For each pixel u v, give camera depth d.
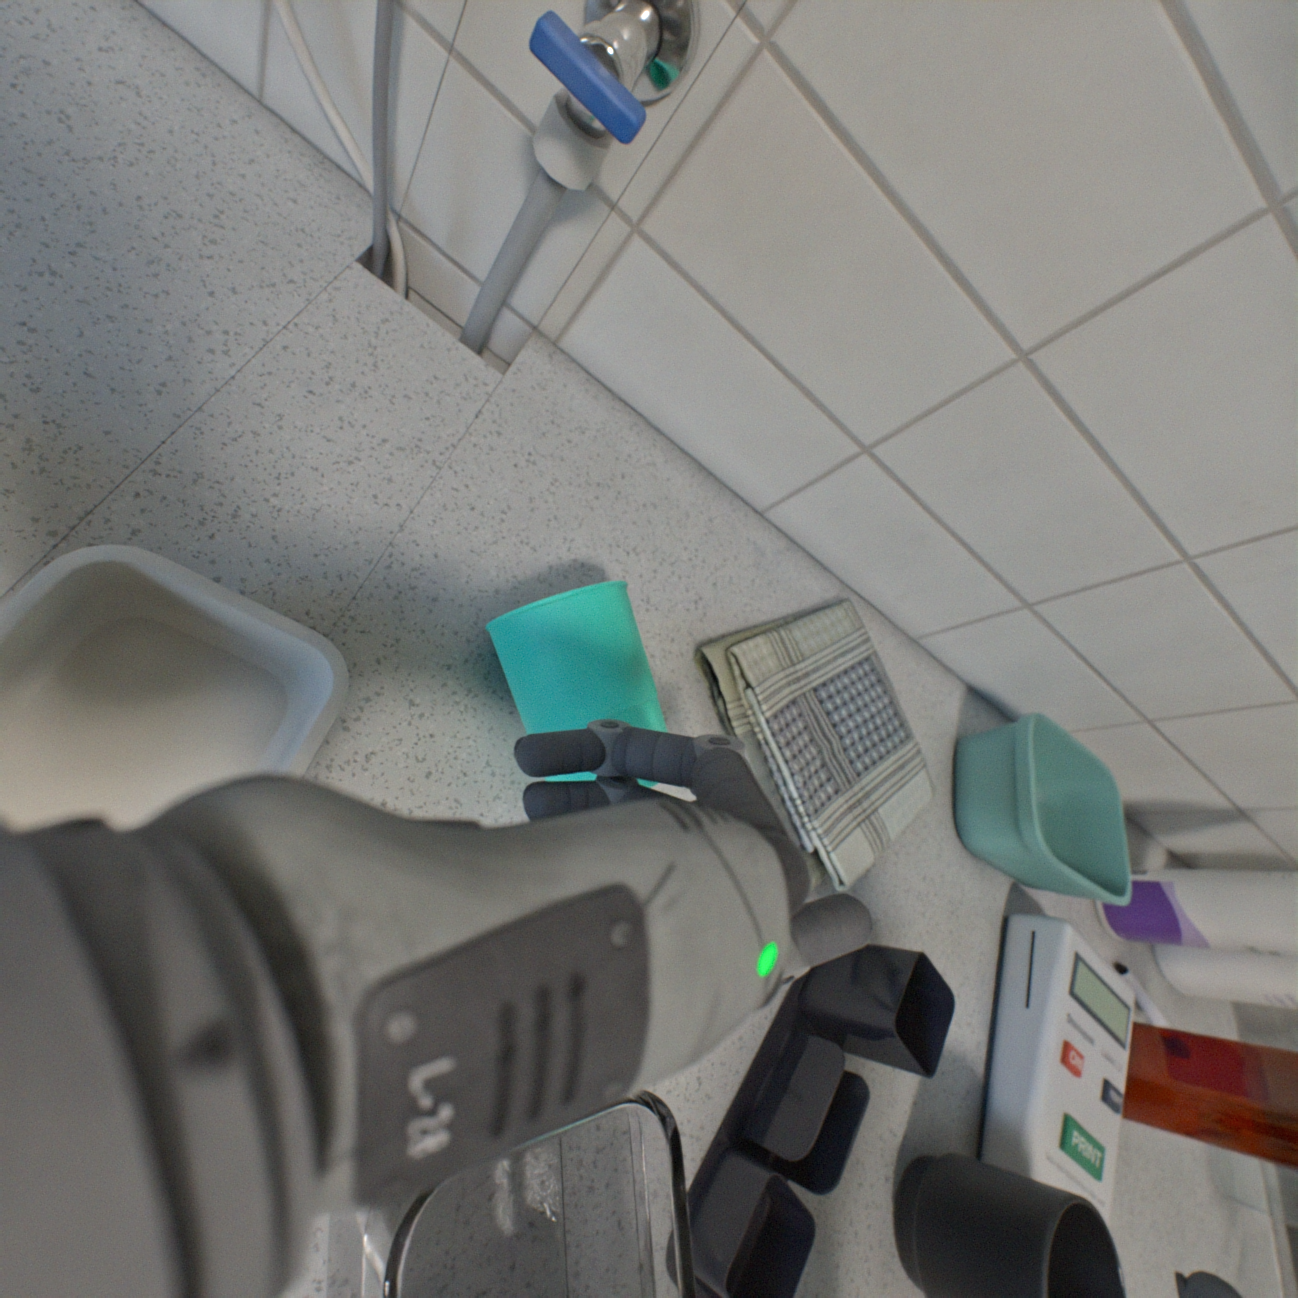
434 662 0.309
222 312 0.300
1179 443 0.344
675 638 0.403
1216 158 0.248
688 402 0.422
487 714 0.317
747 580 0.459
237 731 0.252
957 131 0.265
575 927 0.084
